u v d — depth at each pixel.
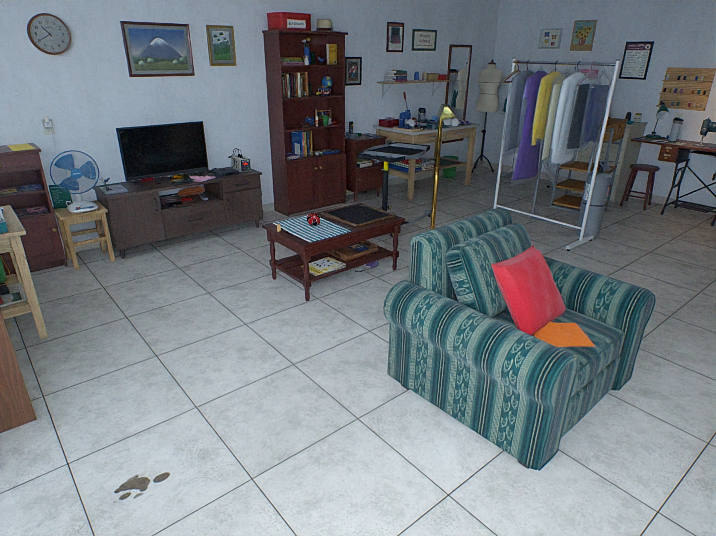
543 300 2.232
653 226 5.009
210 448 2.161
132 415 2.351
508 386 1.933
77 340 2.949
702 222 5.144
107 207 3.908
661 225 5.041
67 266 3.946
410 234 4.718
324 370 2.697
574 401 2.077
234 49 4.529
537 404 1.874
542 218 4.709
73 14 3.686
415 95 6.215
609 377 2.339
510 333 1.946
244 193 4.589
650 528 1.818
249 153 4.985
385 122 5.778
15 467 2.053
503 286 2.203
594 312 2.409
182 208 4.248
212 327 3.103
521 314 2.185
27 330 3.048
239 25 4.510
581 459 2.124
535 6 6.321
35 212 3.721
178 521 1.826
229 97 4.665
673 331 3.114
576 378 2.001
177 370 2.684
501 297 2.291
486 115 6.936
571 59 6.141
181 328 3.088
